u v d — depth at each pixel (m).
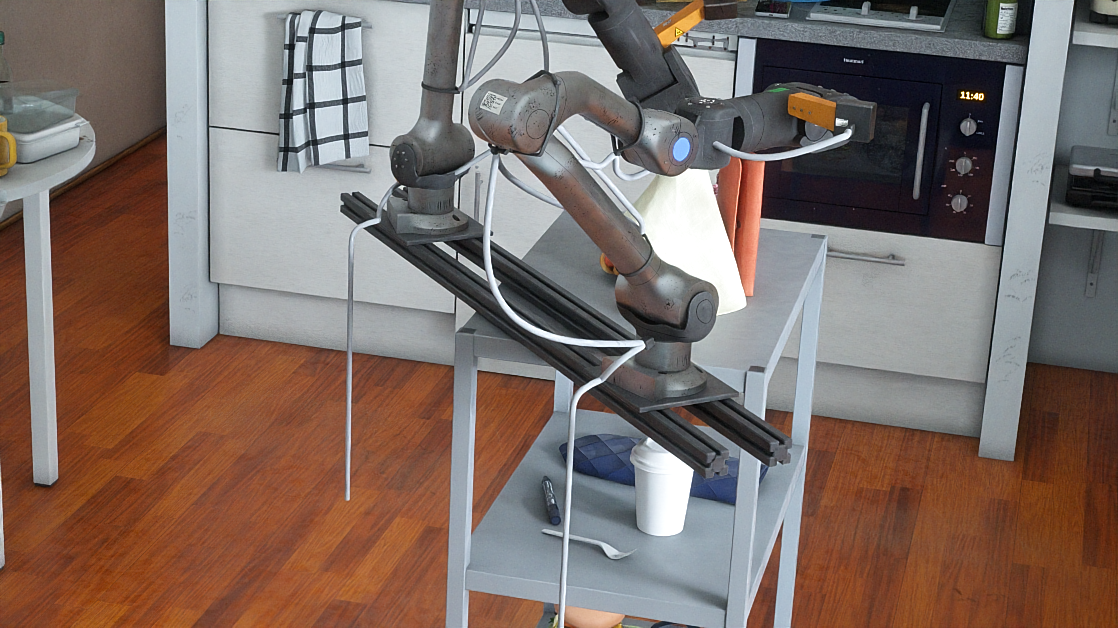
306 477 4.420
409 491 4.380
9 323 5.170
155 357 5.008
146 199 6.156
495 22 4.715
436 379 4.963
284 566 4.040
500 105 2.207
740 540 2.733
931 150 4.549
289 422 4.685
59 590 3.907
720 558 2.914
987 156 4.526
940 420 4.799
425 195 2.996
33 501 4.252
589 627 3.310
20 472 4.376
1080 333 5.203
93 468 4.412
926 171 4.566
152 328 5.185
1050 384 5.121
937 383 4.773
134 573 3.984
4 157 3.715
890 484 4.528
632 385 2.473
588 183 2.312
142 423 4.642
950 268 4.620
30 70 5.902
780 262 3.068
